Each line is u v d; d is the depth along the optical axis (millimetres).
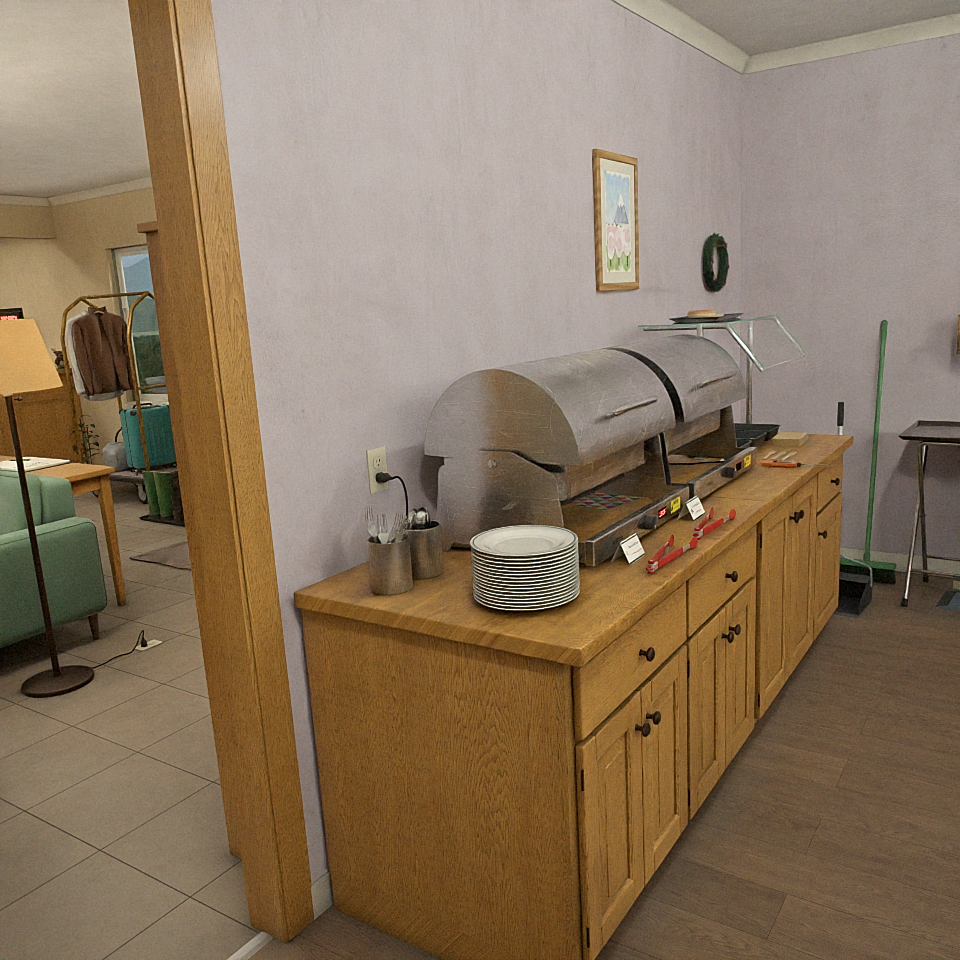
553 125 2861
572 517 2517
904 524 4393
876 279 4227
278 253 1913
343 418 2126
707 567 2231
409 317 2310
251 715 1969
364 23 2085
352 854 2111
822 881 2197
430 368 2403
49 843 2545
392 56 2177
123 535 6097
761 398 4659
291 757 2053
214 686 2315
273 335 1919
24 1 3008
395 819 1997
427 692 1854
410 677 1872
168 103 1697
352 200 2096
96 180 6974
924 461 4088
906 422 4288
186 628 4222
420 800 1937
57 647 4072
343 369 2113
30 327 3333
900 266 4158
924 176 4024
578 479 2145
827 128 4206
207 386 1812
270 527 1944
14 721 3339
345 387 2124
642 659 1911
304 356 2002
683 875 2249
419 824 1955
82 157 5954
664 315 3764
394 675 1898
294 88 1917
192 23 1680
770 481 2826
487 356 2635
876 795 2547
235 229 1803
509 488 2092
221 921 2178
